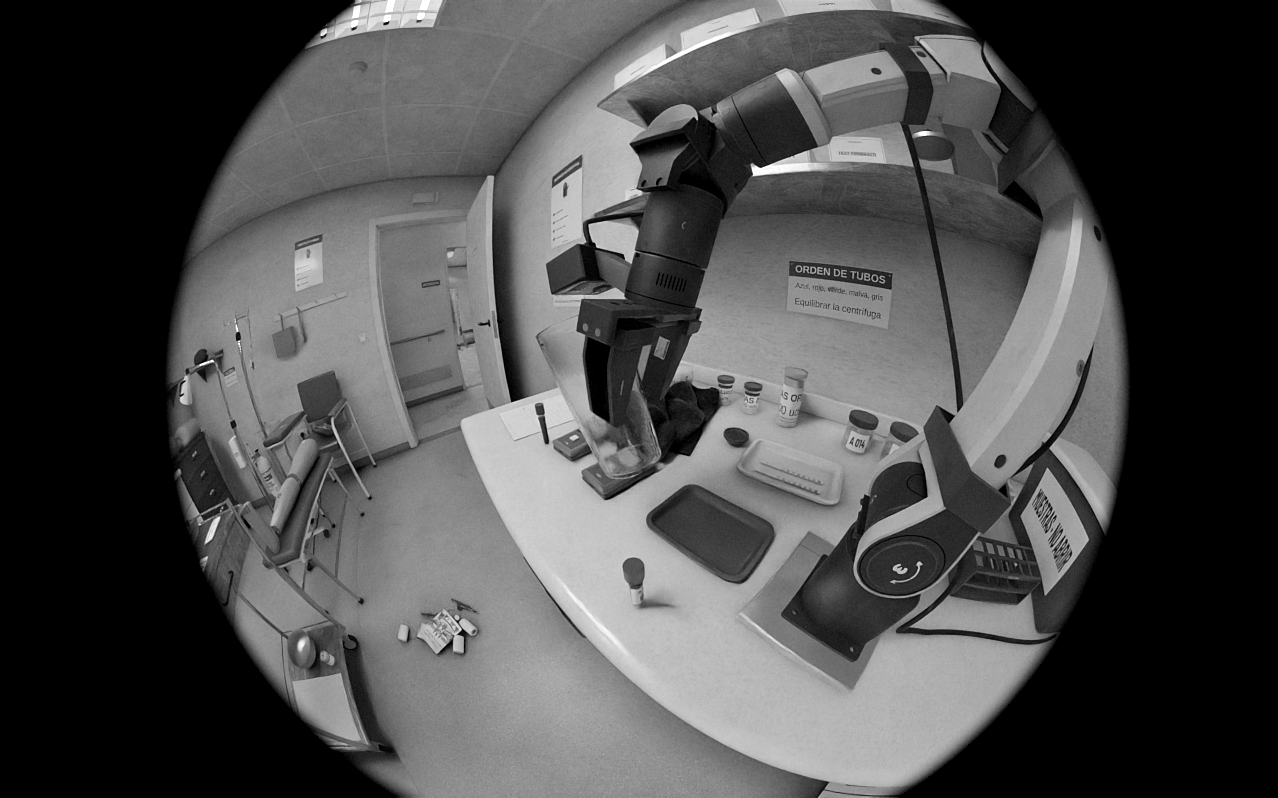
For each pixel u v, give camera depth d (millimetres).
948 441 75
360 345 1237
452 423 2220
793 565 195
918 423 355
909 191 174
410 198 1183
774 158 112
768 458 393
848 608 105
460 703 261
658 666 127
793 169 254
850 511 259
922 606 98
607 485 324
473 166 1350
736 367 668
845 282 411
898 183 171
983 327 206
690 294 176
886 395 405
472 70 404
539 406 411
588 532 270
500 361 1513
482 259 1331
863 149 201
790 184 298
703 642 146
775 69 234
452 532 1046
